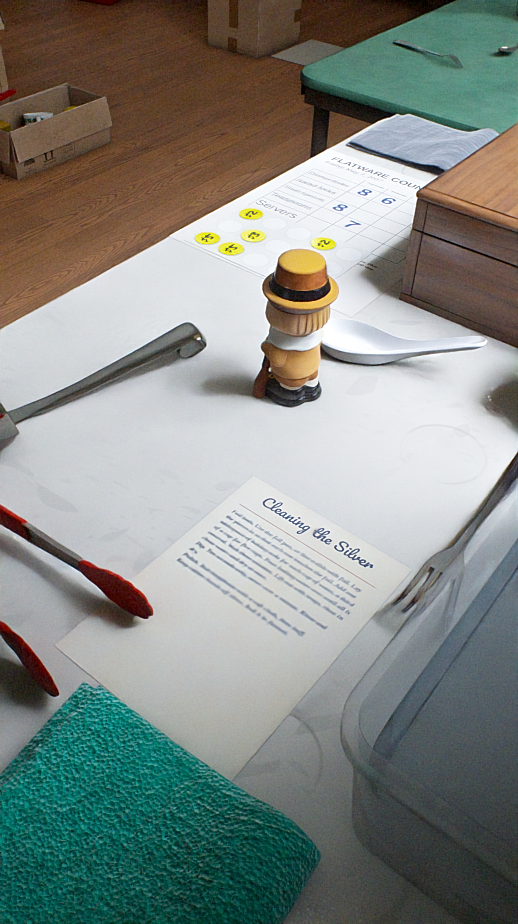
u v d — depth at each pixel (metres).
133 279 0.733
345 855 0.376
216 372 0.637
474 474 0.563
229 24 3.389
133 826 0.371
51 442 0.573
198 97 3.063
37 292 2.058
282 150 2.739
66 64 3.273
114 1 3.884
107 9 3.831
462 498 0.546
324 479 0.555
